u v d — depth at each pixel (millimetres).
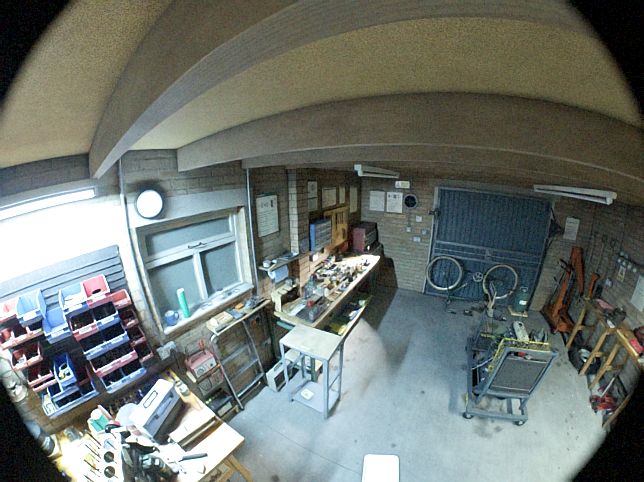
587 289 2066
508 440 1117
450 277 3793
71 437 465
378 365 2466
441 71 385
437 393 1923
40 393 435
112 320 849
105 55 196
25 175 457
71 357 694
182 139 1028
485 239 3307
